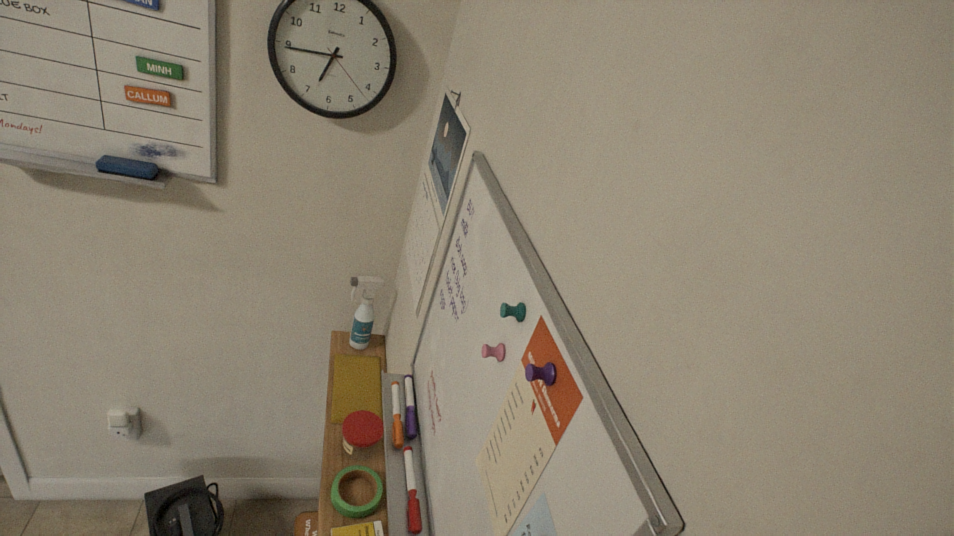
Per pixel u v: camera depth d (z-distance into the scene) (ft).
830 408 0.653
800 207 0.730
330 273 4.211
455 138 2.804
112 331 4.197
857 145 0.662
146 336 4.285
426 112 3.534
